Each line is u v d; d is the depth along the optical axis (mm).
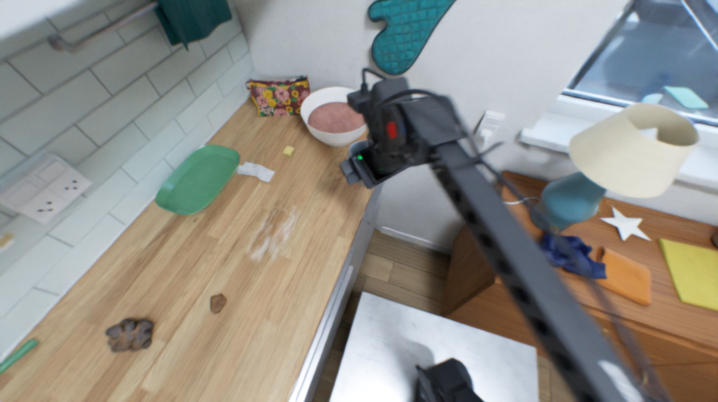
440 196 1289
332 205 798
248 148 916
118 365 570
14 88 475
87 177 622
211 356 582
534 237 864
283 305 642
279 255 710
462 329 716
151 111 719
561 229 840
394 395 635
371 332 708
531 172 1005
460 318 1173
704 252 837
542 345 228
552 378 1336
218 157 884
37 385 549
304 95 953
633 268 788
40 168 521
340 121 896
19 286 563
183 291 655
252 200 802
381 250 1690
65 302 636
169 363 573
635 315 739
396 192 1382
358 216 779
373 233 1753
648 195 601
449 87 856
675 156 543
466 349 690
